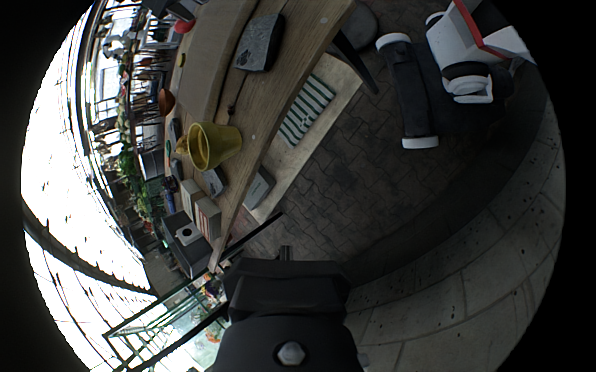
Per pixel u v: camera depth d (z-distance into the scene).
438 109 0.517
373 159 0.944
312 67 0.232
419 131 0.582
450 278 0.326
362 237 1.159
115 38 0.596
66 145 1.148
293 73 0.238
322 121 0.798
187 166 0.582
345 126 0.970
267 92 0.278
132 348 0.679
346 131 0.978
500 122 0.364
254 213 1.366
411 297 0.426
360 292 0.746
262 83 0.276
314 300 0.102
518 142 0.205
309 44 0.203
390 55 0.522
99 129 1.669
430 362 0.141
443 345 0.157
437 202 0.738
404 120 0.630
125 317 1.692
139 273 7.004
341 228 1.238
